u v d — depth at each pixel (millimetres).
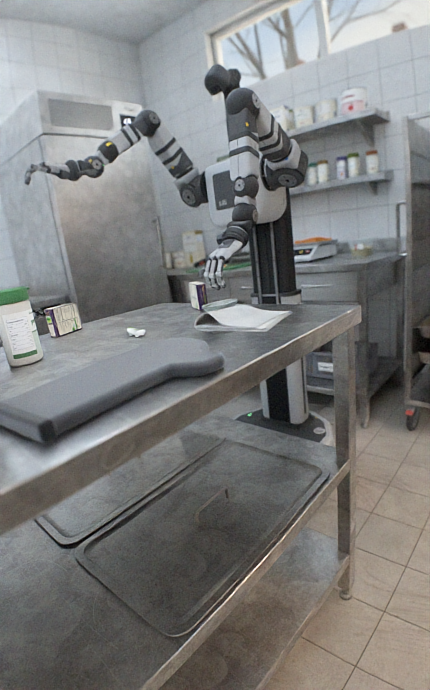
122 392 454
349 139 2275
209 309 943
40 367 675
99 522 808
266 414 1764
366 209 2353
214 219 1377
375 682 848
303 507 791
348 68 2125
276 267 1489
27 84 2469
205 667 775
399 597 1075
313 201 2565
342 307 845
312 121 2227
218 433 1131
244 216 953
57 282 2247
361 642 961
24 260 2473
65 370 635
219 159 2943
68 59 2659
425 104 1936
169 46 2888
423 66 1868
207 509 818
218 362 524
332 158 2384
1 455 366
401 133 2072
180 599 604
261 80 2574
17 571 695
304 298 2069
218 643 829
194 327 839
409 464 1707
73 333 958
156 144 1316
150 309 1186
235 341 677
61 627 570
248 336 700
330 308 851
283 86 2422
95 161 1141
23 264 2503
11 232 2489
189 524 779
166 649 523
